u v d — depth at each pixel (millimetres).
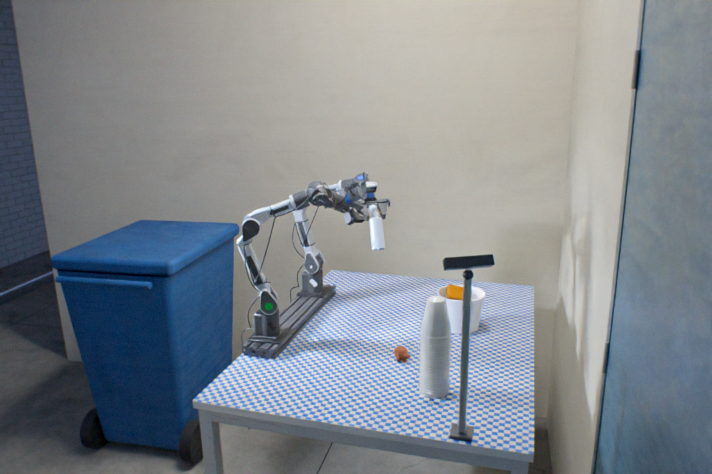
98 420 2874
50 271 5778
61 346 4083
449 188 2933
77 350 3832
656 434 1054
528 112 2745
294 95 3008
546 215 2848
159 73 3165
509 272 2969
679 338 955
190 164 3262
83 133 3385
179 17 3052
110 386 2755
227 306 3132
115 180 3413
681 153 994
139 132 3290
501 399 1700
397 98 2881
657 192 1137
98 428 2876
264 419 1661
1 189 5861
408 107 2879
